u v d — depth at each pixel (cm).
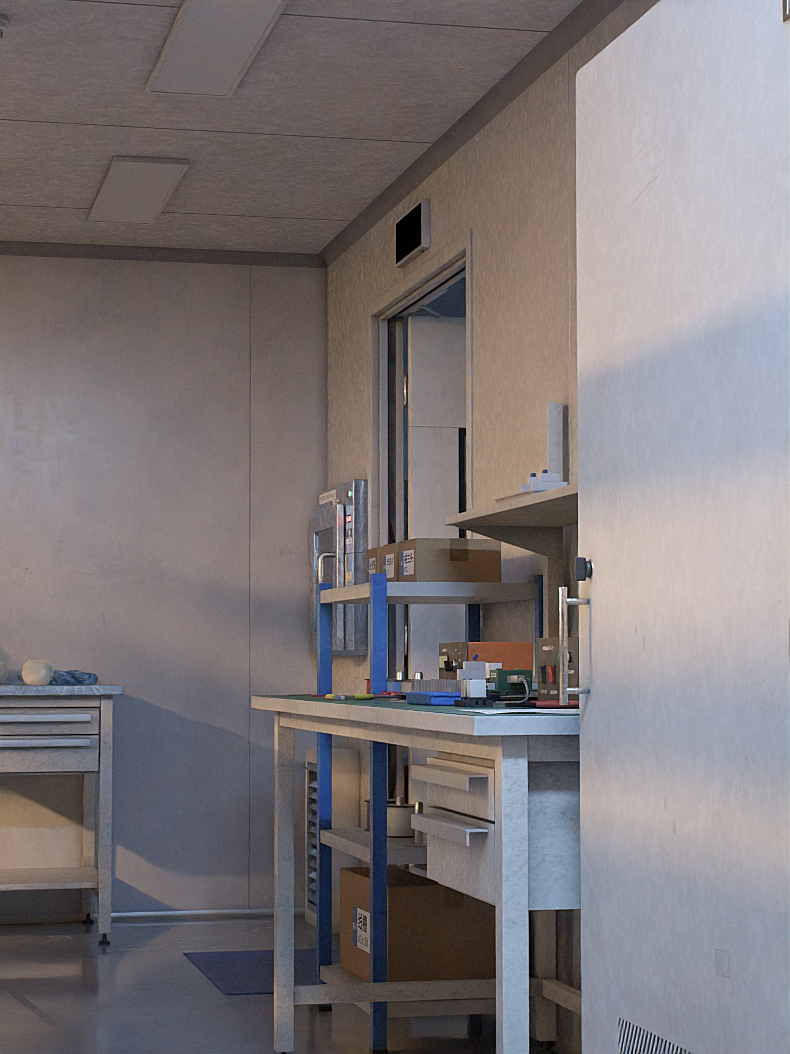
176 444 805.0
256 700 505.1
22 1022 565.8
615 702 302.4
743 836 256.8
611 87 307.4
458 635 736.1
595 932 309.7
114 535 798.0
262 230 772.5
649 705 288.9
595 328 313.0
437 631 734.6
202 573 804.4
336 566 758.3
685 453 276.9
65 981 638.0
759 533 253.1
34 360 795.2
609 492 306.0
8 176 686.9
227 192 710.1
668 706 281.9
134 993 614.5
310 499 815.1
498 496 586.3
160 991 618.1
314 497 815.5
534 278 556.0
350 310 778.6
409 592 526.7
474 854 335.7
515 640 568.8
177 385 806.4
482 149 606.7
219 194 713.1
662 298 285.9
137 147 648.2
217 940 730.8
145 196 708.6
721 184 266.1
